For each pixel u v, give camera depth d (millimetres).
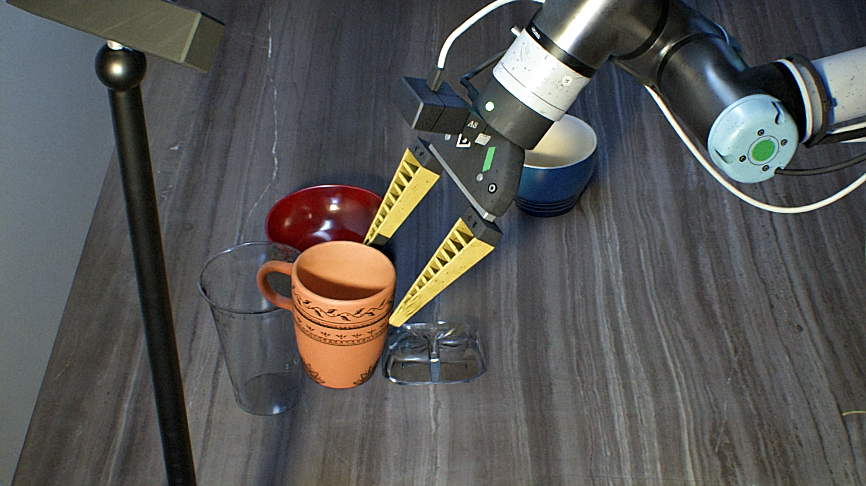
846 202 1791
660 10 1368
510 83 1368
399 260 1731
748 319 1651
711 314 1658
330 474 1503
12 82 1504
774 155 1313
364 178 1839
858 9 2090
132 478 1503
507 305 1674
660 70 1381
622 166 1847
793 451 1513
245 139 1900
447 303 1678
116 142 1008
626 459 1510
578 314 1662
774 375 1589
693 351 1617
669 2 1379
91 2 956
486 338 1637
